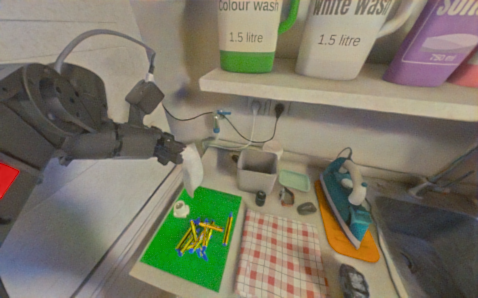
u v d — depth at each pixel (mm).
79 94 148
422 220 608
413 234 663
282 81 282
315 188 613
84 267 336
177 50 578
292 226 495
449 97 228
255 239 461
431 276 564
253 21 266
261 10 256
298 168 706
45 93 117
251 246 443
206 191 598
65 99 128
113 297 427
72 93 138
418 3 360
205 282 387
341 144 631
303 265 415
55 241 276
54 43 234
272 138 664
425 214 589
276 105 592
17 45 202
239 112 669
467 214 541
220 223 502
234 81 278
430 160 574
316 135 637
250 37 281
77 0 251
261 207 552
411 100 220
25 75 106
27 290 251
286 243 456
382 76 298
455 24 213
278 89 261
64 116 129
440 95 235
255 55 298
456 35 218
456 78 276
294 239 465
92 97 192
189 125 797
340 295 374
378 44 420
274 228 489
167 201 614
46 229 261
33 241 248
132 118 233
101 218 354
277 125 658
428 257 611
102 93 208
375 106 237
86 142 177
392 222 657
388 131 551
